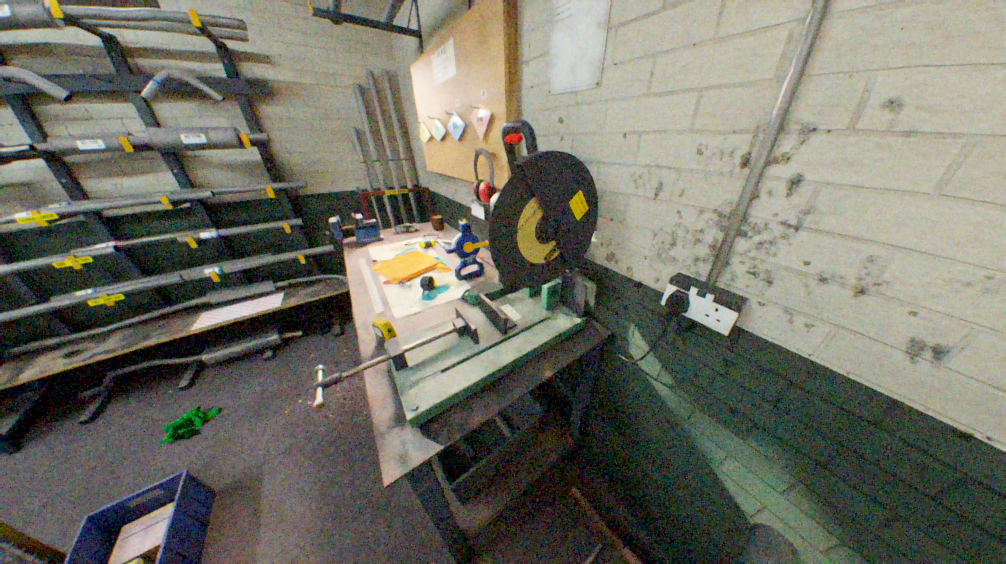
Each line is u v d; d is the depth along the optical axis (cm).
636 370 78.1
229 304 168.4
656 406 75.5
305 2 144.9
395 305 92.3
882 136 30.3
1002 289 25.7
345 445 126.5
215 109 140.2
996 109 23.0
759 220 43.6
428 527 99.2
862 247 34.6
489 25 77.0
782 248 42.1
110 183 125.5
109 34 104.5
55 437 118.2
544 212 58.3
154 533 84.7
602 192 69.3
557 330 74.1
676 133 50.3
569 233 67.1
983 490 29.7
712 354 57.3
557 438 112.7
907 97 27.8
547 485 113.3
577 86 65.4
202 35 119.1
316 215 192.1
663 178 55.1
